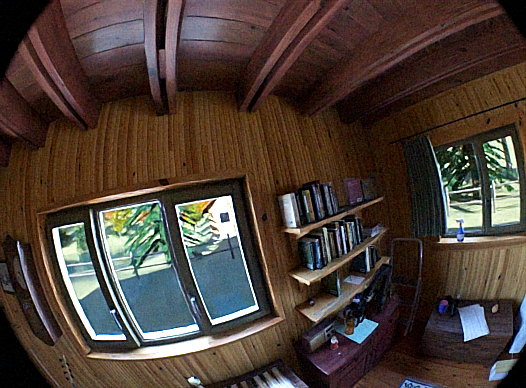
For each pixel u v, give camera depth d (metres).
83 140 0.501
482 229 0.690
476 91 0.487
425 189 1.137
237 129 0.978
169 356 0.517
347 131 1.524
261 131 1.055
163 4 0.225
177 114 0.810
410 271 1.387
